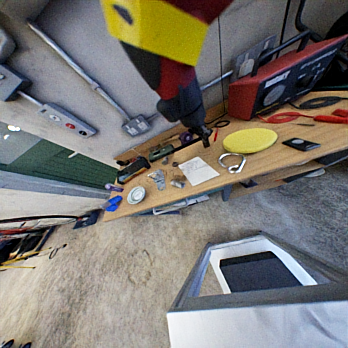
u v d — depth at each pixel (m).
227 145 0.323
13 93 0.309
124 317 0.669
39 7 0.217
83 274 1.005
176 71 0.134
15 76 0.278
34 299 1.062
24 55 0.269
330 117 0.242
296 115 0.298
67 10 0.230
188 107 0.193
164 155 0.476
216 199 0.919
